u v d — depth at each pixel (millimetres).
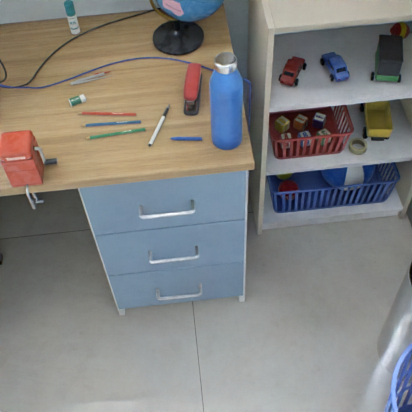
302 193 2104
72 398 1920
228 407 1887
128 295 1938
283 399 1895
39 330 2055
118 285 1882
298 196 2241
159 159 1484
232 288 1971
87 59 1697
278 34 1910
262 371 1948
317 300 2082
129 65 1677
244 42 1949
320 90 1765
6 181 1462
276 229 2251
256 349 1990
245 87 2102
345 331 2015
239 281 1940
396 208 2200
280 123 2023
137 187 1515
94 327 2054
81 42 1739
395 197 2228
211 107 1406
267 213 2208
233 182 1539
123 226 1640
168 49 1693
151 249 1742
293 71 1753
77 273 2175
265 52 1596
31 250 2236
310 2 1567
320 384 1917
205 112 1567
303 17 1534
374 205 2211
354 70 1807
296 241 2218
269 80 1649
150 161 1481
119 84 1636
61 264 2198
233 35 1923
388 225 2243
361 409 1869
